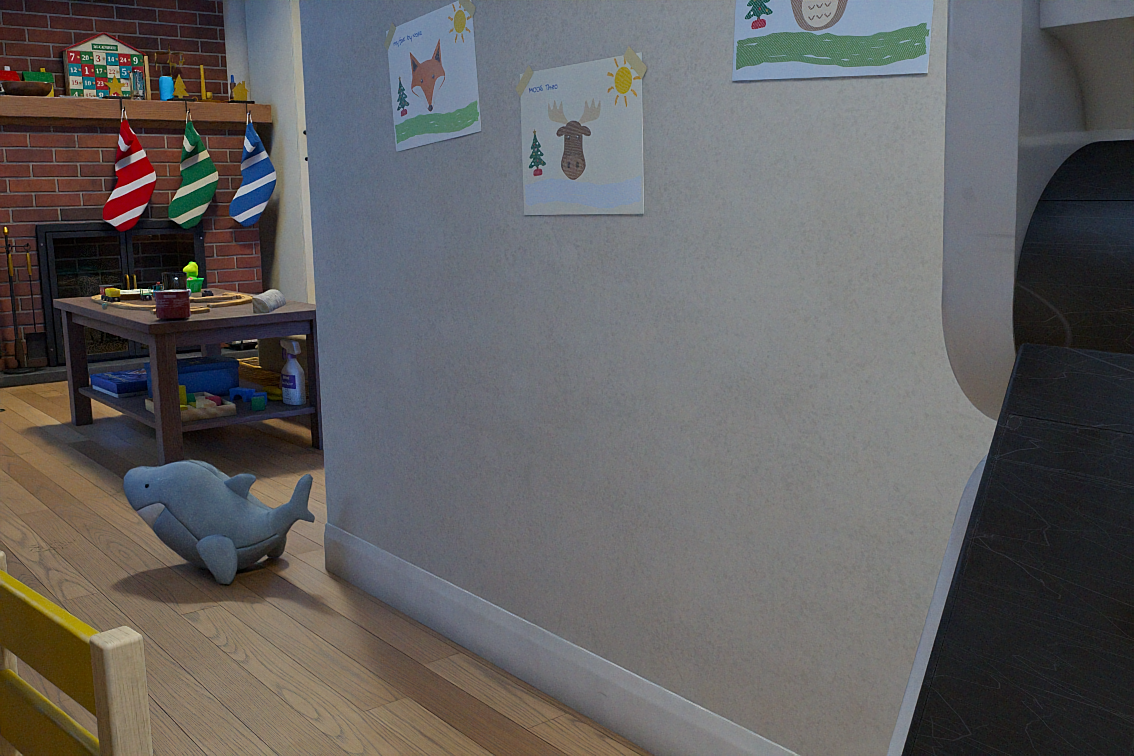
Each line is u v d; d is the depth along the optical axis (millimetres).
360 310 2218
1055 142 548
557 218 1687
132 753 762
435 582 2103
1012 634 505
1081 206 525
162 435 3282
